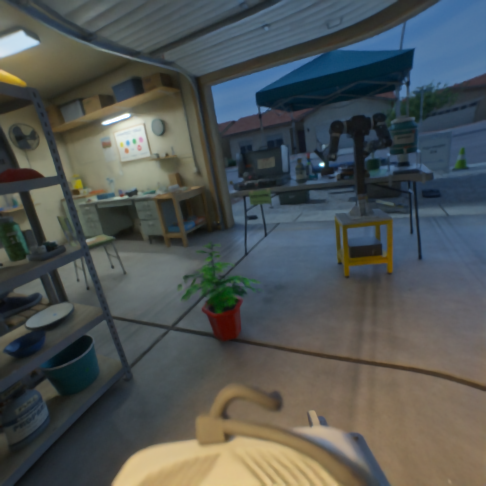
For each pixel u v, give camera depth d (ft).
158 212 12.640
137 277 10.018
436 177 18.326
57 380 4.329
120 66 13.975
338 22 8.876
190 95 12.937
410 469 3.154
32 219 4.832
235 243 11.899
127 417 4.279
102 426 4.196
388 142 6.200
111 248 14.661
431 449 3.302
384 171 8.172
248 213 17.404
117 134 15.600
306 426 3.675
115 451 3.795
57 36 10.555
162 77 12.388
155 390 4.751
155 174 15.390
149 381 4.982
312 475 0.268
